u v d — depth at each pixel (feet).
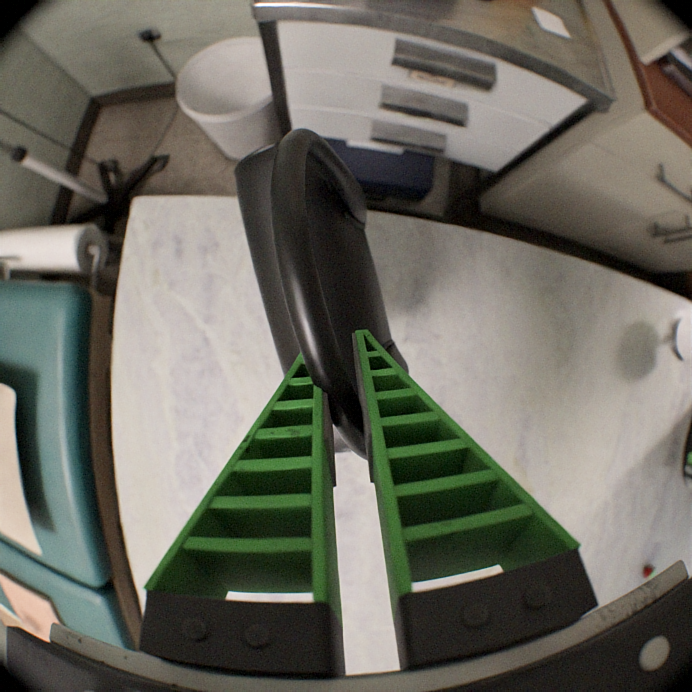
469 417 1.569
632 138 1.387
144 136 3.421
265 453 0.269
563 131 1.376
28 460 1.499
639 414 1.664
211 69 2.591
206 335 1.456
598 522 1.708
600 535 1.723
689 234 2.241
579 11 0.929
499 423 1.584
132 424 1.461
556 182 2.400
